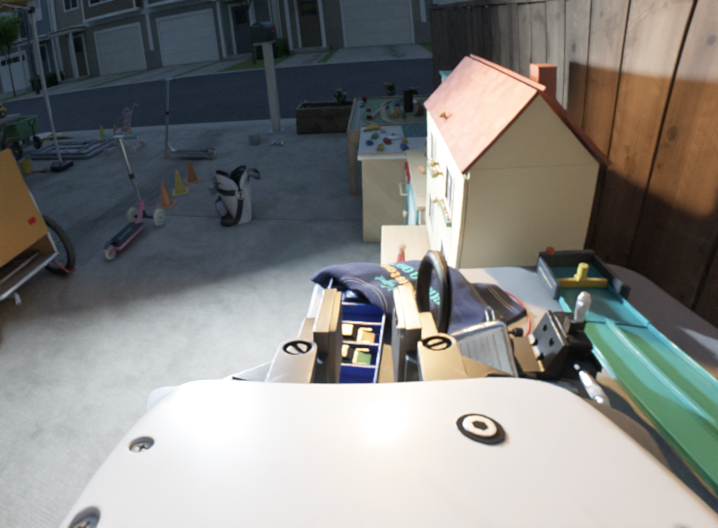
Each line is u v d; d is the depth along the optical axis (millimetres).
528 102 582
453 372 84
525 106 586
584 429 53
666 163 640
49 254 2026
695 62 582
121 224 2782
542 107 587
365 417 64
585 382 335
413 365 101
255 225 2540
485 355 373
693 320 437
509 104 641
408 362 103
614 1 755
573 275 544
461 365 86
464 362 95
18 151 5139
